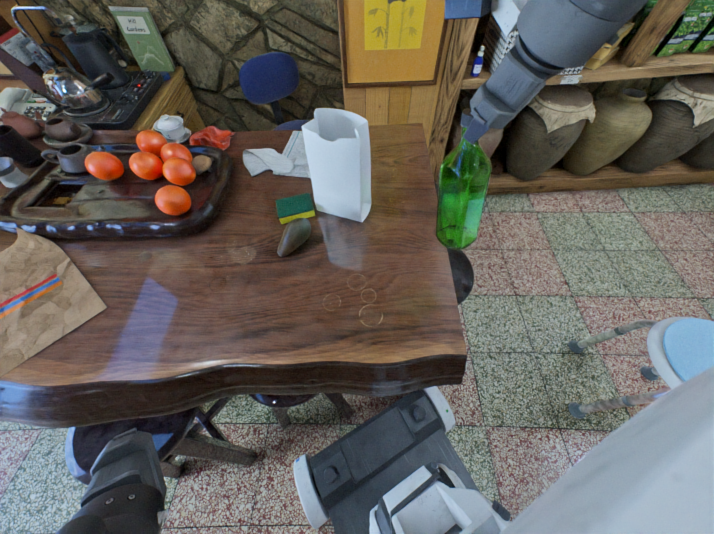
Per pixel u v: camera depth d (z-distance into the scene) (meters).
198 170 0.839
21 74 1.190
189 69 1.486
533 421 1.195
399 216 0.829
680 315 1.458
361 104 1.397
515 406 1.226
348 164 0.652
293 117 1.739
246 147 1.020
